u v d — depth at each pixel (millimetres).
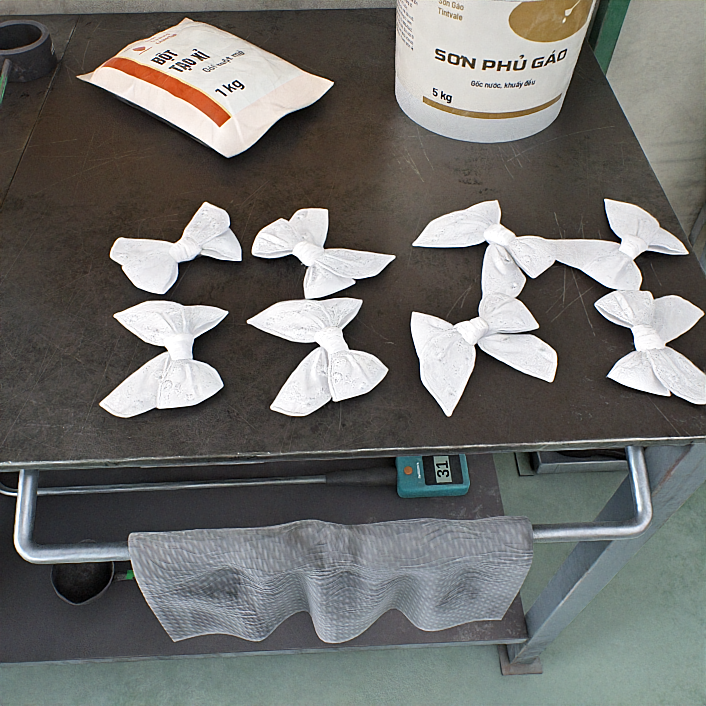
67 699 1126
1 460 484
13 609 1050
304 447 491
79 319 565
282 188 669
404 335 555
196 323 547
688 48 967
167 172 684
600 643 1182
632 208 639
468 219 618
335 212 648
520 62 641
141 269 578
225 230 610
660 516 653
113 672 1152
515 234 630
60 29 860
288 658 1166
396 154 703
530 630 1020
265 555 493
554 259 593
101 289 586
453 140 719
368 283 591
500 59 637
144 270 577
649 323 546
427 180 678
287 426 502
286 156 701
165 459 486
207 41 749
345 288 587
